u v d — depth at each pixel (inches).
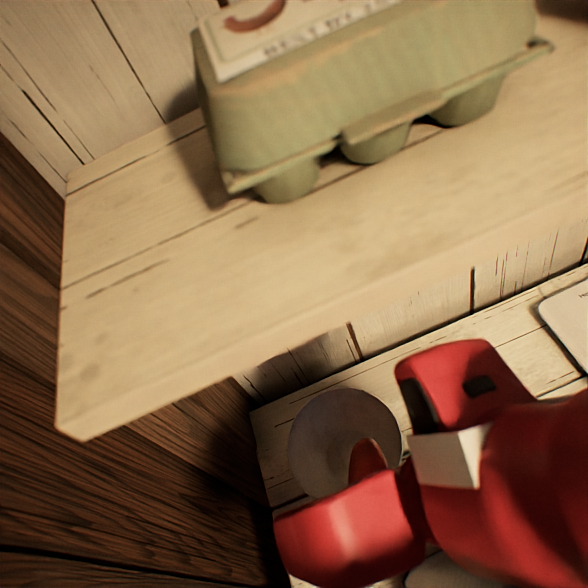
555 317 24.17
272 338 7.99
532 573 7.57
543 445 7.24
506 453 7.99
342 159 9.82
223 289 8.75
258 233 9.34
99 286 9.98
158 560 18.80
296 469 22.86
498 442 8.26
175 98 13.82
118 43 12.25
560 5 10.47
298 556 10.73
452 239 7.72
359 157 9.10
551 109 8.71
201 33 8.93
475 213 7.88
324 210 9.10
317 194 9.44
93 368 8.65
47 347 15.08
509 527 7.60
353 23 7.11
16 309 13.52
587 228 25.45
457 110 8.68
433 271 7.89
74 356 9.00
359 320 25.71
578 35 9.68
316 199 9.36
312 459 24.05
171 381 8.07
